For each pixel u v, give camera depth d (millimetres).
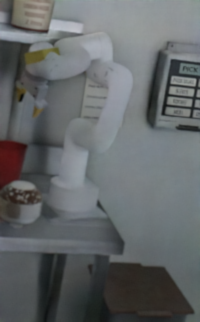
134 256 2865
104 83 2316
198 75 2709
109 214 2807
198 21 2798
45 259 2756
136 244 2860
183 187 2884
